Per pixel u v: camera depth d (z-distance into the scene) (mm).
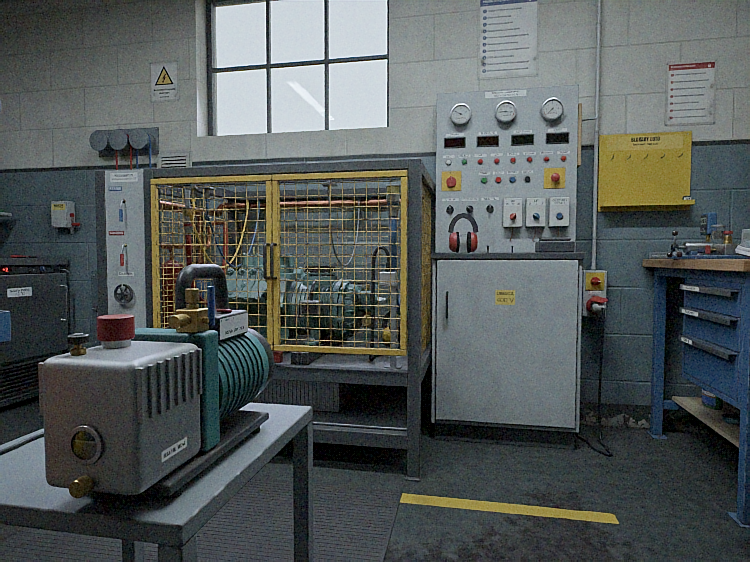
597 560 1492
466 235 2567
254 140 3006
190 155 3091
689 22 2514
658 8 2539
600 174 2623
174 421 581
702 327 2003
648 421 2638
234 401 726
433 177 2804
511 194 2513
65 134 3266
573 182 2452
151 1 3100
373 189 2801
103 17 3171
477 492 1925
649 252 2549
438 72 2772
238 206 2904
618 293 2639
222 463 686
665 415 2620
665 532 1645
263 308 2333
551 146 2465
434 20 2764
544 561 1487
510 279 2340
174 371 580
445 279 2400
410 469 2042
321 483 1992
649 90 2565
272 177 2077
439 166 2578
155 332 656
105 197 2271
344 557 1499
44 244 3337
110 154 3202
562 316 2301
